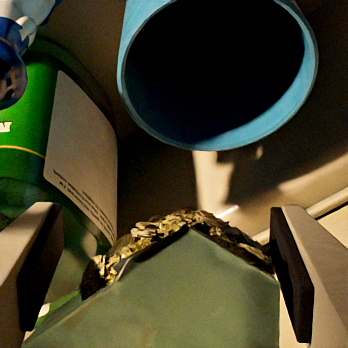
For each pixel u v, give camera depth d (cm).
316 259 9.9
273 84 27.2
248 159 30.9
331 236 10.8
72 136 29.7
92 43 35.0
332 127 28.3
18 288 10.3
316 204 28.6
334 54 31.2
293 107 25.4
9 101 24.7
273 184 28.8
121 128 38.2
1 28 25.4
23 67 23.9
